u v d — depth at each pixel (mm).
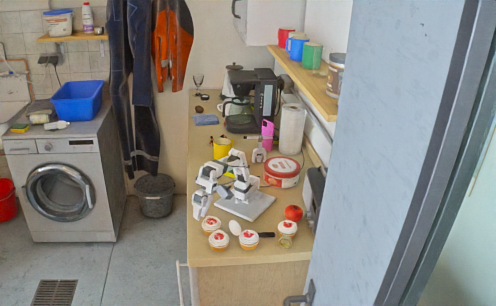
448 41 338
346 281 623
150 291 2091
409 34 414
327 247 741
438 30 354
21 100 2432
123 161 2792
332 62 1106
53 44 2297
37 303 1923
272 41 1872
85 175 2162
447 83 338
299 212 1319
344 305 626
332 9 1453
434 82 367
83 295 2014
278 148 1858
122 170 2772
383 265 483
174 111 2664
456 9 321
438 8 351
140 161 2813
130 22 2159
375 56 514
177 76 2421
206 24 2395
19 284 2029
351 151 618
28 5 2157
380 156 504
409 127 423
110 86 2342
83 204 2214
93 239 2396
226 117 2076
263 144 1845
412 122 416
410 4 407
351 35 605
